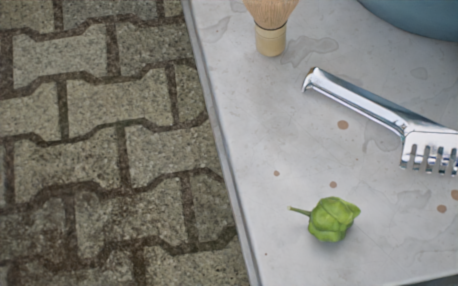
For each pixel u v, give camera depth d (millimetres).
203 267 1623
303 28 907
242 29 909
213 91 876
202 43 903
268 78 878
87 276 1622
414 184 816
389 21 897
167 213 1679
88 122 1783
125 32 1889
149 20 1905
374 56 887
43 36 1894
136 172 1724
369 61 884
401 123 821
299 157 834
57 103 1809
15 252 1650
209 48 898
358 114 855
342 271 777
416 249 785
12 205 1701
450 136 807
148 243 1652
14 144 1765
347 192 814
